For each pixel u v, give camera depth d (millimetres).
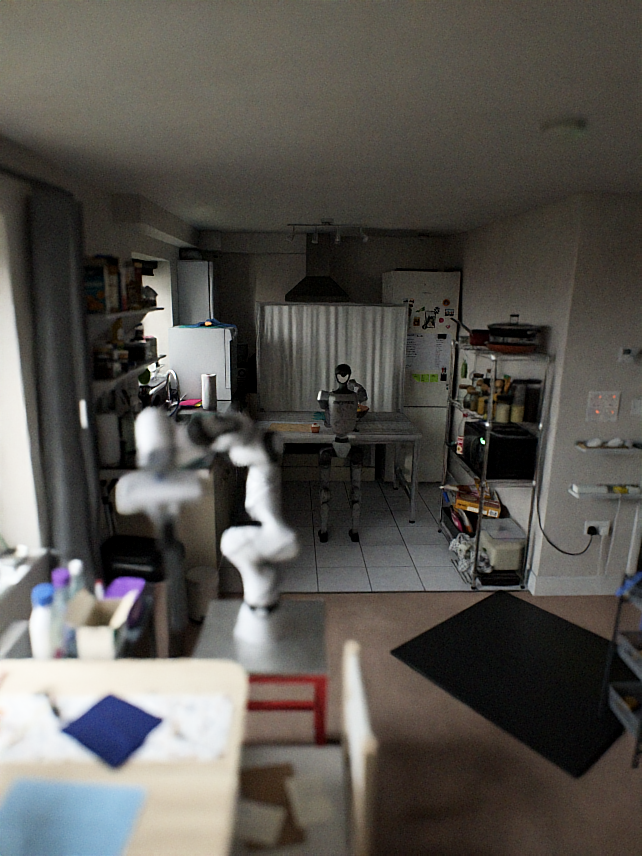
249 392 5267
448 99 1558
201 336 4554
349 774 1647
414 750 2278
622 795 2072
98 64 1340
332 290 5265
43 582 2362
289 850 1398
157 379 4649
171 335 4544
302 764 1659
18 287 2135
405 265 5636
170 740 1356
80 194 2746
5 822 1133
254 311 5693
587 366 3139
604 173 2465
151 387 4272
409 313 4996
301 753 1699
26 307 2201
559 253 3176
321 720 1794
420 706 2524
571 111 1636
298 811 1501
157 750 1325
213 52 1268
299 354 5029
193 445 1501
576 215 2981
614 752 2272
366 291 5685
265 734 2351
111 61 1322
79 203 2222
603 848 1869
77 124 1841
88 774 1257
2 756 1296
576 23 1098
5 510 2287
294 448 5436
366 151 2164
